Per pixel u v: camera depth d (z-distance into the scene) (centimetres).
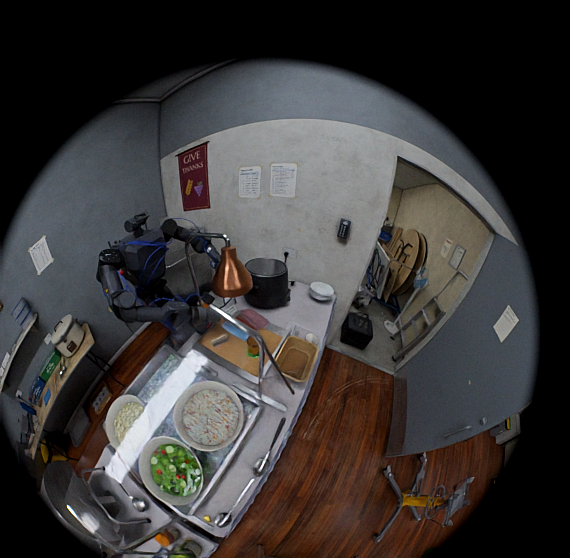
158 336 185.5
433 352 91.8
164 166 88.9
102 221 75.5
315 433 120.5
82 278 83.2
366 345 172.6
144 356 164.0
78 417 86.2
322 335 98.4
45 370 45.7
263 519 67.4
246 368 79.3
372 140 28.2
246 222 122.0
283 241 121.9
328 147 47.9
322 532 52.7
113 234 96.5
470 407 30.2
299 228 107.1
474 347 40.6
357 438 113.2
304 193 83.8
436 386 74.3
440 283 111.7
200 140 61.8
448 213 65.3
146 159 67.1
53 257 39.3
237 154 71.9
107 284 41.3
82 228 57.7
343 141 39.3
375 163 41.9
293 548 42.6
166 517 27.1
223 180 95.2
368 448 104.6
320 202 84.1
